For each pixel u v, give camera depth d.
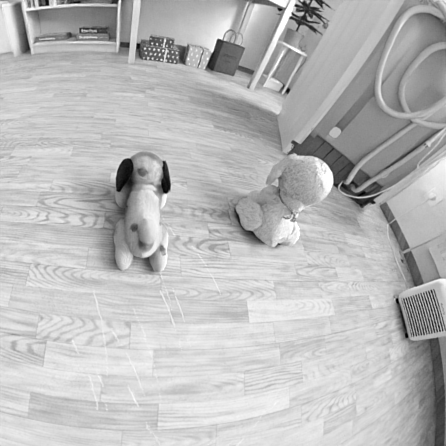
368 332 0.347
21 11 1.044
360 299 0.398
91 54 1.217
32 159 0.574
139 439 0.272
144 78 0.961
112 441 0.269
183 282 0.415
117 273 0.419
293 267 0.443
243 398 0.303
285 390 0.302
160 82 0.945
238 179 0.583
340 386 0.288
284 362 0.332
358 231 0.534
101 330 0.364
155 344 0.355
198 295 0.403
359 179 0.543
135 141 0.634
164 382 0.322
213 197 0.535
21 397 0.295
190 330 0.369
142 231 0.354
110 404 0.302
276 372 0.323
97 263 0.427
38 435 0.265
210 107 0.833
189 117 0.753
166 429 0.281
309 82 0.569
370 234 0.536
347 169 0.559
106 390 0.313
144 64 1.120
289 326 0.370
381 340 0.329
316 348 0.341
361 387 0.275
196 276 0.423
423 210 0.389
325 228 0.520
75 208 0.491
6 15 0.911
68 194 0.511
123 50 1.327
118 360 0.340
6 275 0.403
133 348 0.351
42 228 0.461
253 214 0.434
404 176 0.365
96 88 0.850
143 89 0.871
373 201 0.549
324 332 0.358
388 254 0.494
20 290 0.390
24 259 0.422
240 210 0.481
